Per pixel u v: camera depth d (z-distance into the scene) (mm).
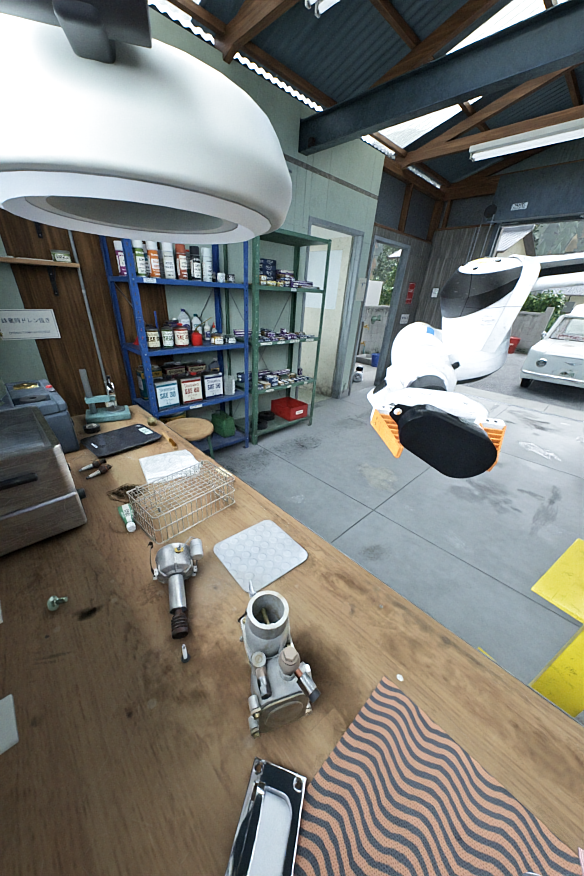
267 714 341
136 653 450
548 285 405
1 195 142
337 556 636
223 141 125
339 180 3003
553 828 319
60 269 1853
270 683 351
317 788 335
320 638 483
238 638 477
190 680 423
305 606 531
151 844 297
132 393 2417
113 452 948
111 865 285
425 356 452
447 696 420
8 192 138
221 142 125
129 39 96
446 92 1845
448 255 4513
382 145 3316
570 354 4796
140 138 113
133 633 476
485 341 453
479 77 1725
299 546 651
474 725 393
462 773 351
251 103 138
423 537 1959
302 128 2567
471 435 323
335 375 4386
